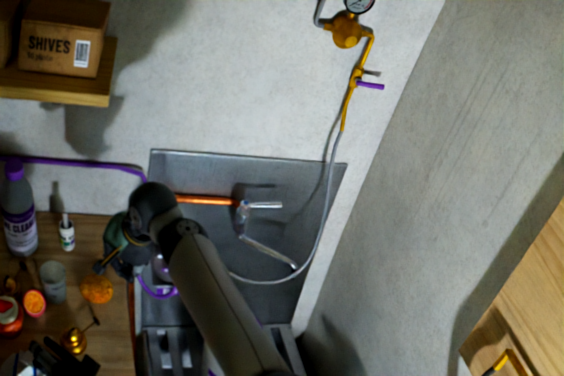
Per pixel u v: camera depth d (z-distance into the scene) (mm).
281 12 997
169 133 1022
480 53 1065
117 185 1019
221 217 1221
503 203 988
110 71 740
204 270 616
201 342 1438
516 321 914
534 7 959
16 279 778
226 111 1068
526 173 949
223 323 574
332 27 1052
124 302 916
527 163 948
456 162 1100
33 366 660
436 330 1121
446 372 1089
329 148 1274
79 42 653
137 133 978
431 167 1165
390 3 1108
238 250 1314
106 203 1027
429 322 1142
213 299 592
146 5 833
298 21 1029
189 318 1372
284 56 1062
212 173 1132
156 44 891
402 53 1206
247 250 1330
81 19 655
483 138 1041
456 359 1065
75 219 977
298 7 1009
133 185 1044
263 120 1132
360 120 1268
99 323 833
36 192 900
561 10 909
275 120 1148
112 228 709
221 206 1201
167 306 1301
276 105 1126
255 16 972
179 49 925
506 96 1000
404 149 1253
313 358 1631
